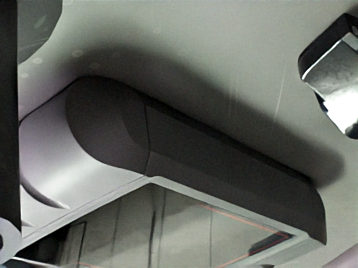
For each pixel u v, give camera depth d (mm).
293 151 410
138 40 295
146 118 318
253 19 293
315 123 383
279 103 358
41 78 309
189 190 336
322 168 438
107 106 304
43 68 303
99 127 298
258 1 283
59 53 295
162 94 335
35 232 350
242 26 297
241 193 364
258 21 295
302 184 425
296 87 347
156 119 324
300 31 305
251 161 383
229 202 357
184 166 330
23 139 311
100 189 316
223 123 368
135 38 294
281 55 320
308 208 420
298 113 370
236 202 362
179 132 336
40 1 251
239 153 375
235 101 350
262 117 369
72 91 301
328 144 409
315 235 424
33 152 306
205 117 360
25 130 312
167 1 276
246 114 363
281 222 395
